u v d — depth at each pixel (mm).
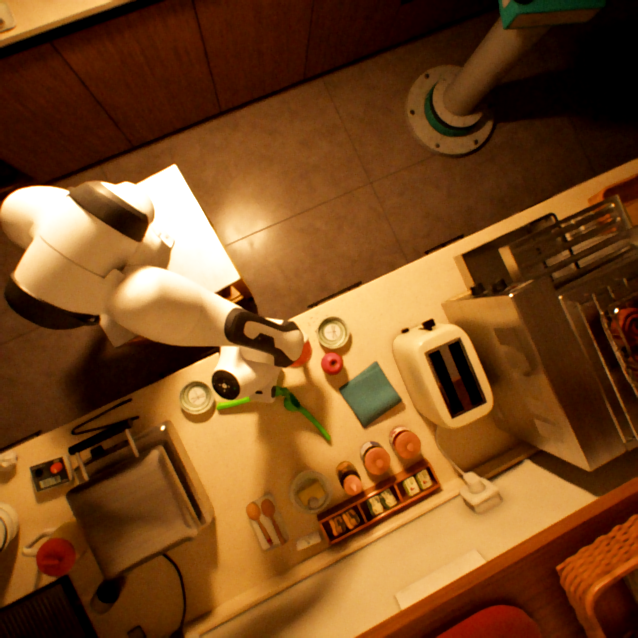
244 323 695
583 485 981
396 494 1195
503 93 2216
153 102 1689
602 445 863
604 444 863
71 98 1463
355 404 1183
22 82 1304
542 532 615
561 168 2244
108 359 1955
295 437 1173
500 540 930
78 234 513
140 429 1126
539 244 960
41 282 513
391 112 2142
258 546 1154
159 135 1943
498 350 997
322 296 2079
